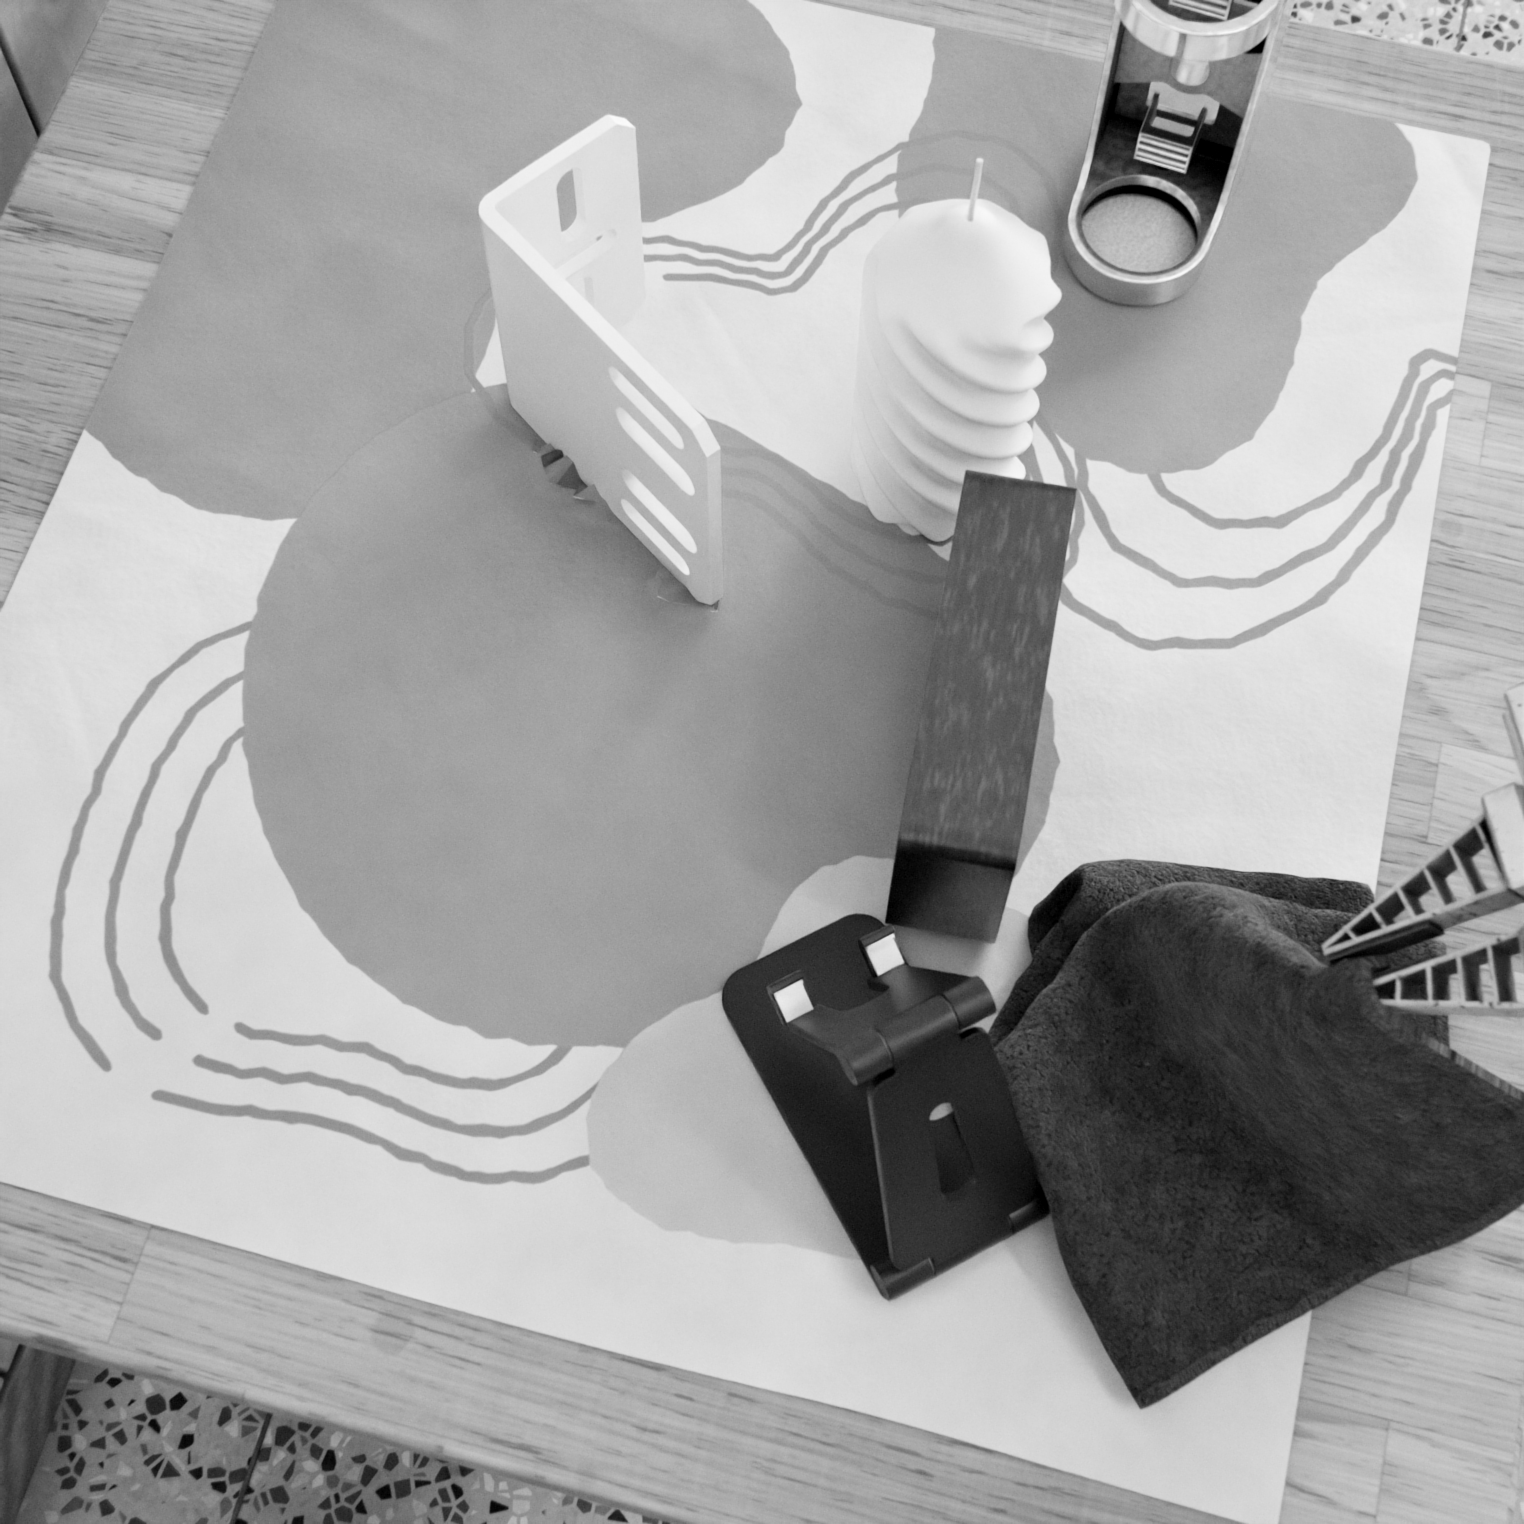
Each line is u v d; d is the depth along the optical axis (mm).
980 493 805
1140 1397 739
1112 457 908
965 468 849
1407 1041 651
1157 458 908
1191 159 936
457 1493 1452
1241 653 871
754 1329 762
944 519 884
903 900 793
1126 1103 775
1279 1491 741
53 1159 785
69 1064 800
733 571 885
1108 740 855
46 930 821
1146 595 882
